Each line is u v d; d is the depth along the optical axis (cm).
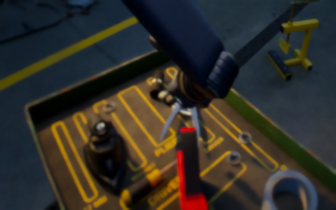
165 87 82.0
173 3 35.4
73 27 244.2
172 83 49.2
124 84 80.0
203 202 42.3
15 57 196.6
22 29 227.0
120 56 223.1
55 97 64.9
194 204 41.8
